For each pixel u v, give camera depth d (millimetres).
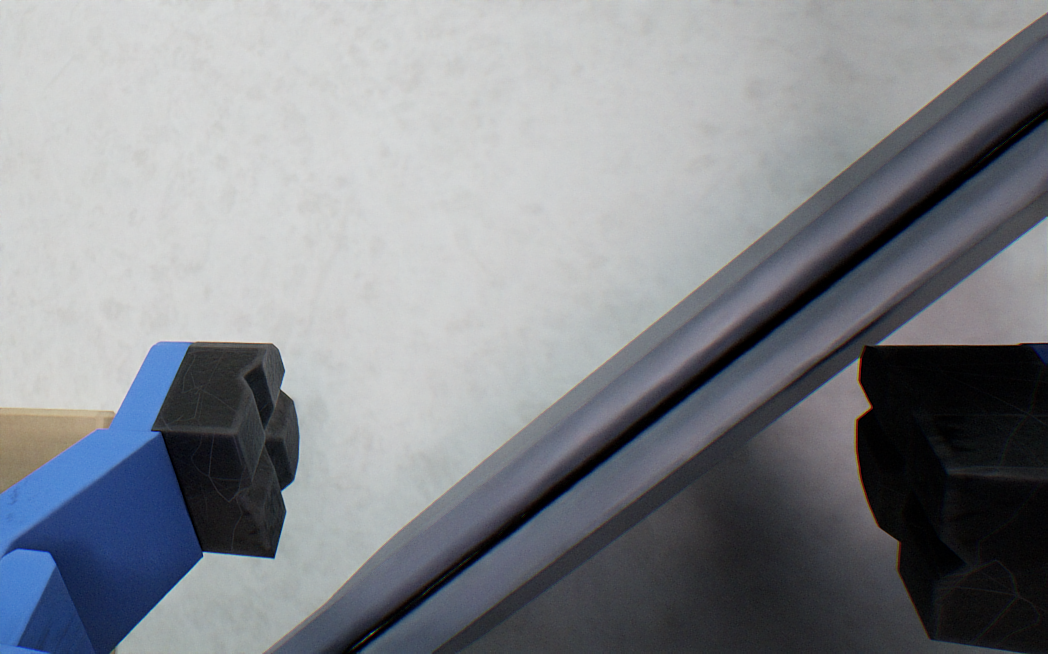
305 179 197
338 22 201
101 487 84
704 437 67
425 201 181
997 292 132
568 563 91
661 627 144
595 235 163
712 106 157
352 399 180
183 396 92
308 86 202
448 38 187
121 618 89
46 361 224
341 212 190
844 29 150
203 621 186
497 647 156
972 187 62
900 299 63
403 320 178
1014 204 60
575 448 71
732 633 139
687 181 157
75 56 242
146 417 91
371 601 76
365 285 184
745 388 66
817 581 135
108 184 226
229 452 86
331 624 78
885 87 145
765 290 67
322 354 185
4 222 242
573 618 151
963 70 140
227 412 88
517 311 167
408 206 183
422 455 170
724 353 68
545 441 72
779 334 66
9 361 230
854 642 131
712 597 141
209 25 221
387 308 180
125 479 86
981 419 63
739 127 154
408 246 181
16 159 245
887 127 143
